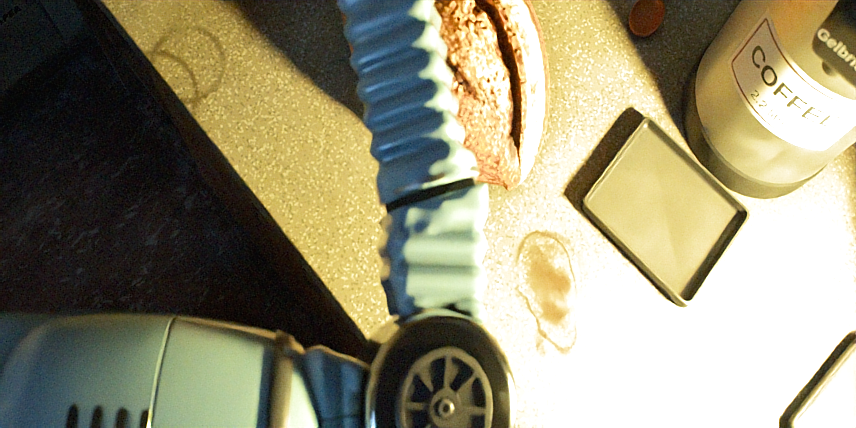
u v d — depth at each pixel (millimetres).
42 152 1640
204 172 1396
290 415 393
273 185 697
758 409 673
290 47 738
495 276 689
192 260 1599
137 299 1567
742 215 718
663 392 671
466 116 652
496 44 667
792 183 702
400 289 432
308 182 700
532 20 690
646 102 751
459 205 438
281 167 702
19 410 358
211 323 417
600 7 778
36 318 403
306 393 406
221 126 709
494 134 661
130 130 1670
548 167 724
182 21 736
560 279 692
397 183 441
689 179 727
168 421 369
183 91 716
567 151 730
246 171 698
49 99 1675
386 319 669
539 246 699
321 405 409
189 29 735
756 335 692
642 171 725
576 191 719
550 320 681
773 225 724
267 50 735
